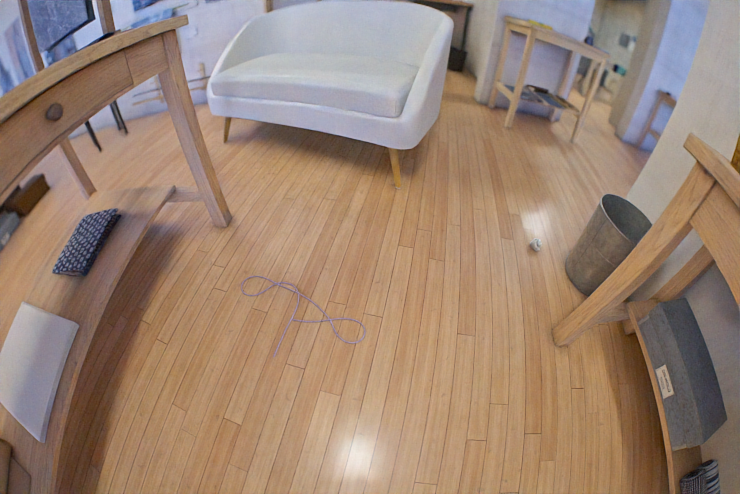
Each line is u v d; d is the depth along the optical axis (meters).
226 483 0.475
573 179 1.400
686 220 0.307
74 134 2.054
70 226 0.768
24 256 0.869
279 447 0.561
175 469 0.469
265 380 0.677
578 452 0.510
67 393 0.376
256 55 1.400
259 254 0.963
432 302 0.857
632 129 1.953
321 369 0.710
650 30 1.360
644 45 1.537
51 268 0.620
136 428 0.517
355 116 1.016
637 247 0.448
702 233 0.271
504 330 0.790
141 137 1.722
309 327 0.791
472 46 2.712
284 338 0.764
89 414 0.494
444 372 0.709
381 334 0.785
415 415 0.631
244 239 1.008
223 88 1.177
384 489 0.502
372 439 0.589
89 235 0.684
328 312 0.827
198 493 0.440
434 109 1.129
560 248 1.022
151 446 0.494
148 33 0.396
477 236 1.050
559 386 0.655
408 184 1.249
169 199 0.943
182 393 0.618
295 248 0.986
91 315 0.536
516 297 0.868
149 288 0.837
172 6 1.326
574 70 1.685
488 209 1.159
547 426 0.580
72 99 0.284
